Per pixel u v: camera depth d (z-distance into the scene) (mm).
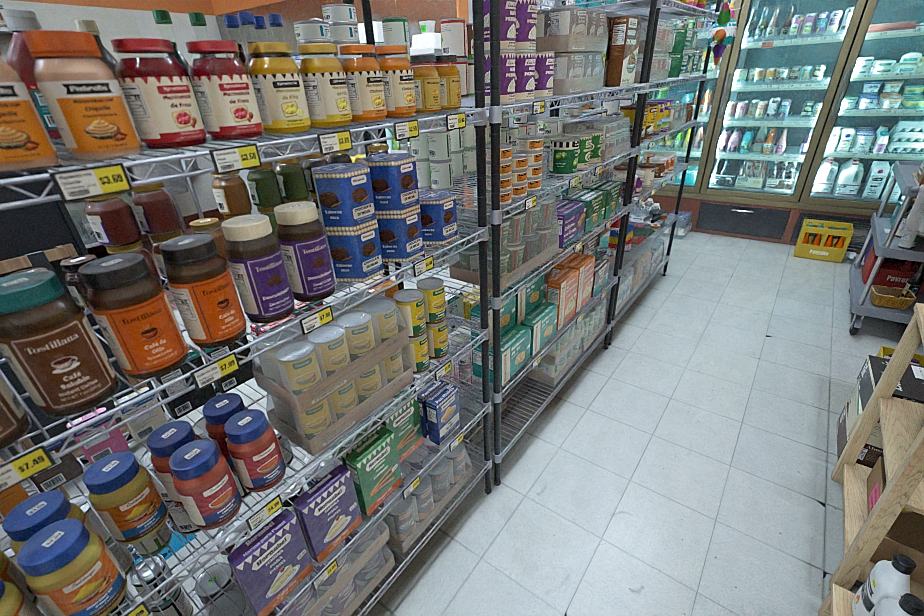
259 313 759
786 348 2505
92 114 511
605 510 1644
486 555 1512
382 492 1166
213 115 629
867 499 1525
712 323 2779
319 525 1002
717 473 1769
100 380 589
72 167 3764
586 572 1446
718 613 1326
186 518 1097
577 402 2179
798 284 3199
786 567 1437
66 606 631
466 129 1616
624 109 2091
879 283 2740
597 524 1595
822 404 2093
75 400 570
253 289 737
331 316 845
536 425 2051
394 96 871
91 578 641
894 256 2332
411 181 953
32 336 521
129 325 598
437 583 1437
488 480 1696
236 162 632
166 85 560
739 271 3442
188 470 728
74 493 1836
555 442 1952
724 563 1455
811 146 3522
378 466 1122
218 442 864
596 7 1949
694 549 1500
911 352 1415
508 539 1559
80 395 571
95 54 509
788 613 1320
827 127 3423
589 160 1682
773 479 1734
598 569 1453
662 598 1368
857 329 2546
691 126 2810
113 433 951
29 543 623
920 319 1309
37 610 630
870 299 2613
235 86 622
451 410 1347
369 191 869
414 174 955
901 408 1461
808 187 3636
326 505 1003
